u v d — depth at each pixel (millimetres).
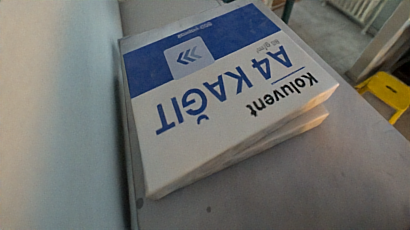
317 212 269
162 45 386
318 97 288
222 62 343
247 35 379
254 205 281
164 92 315
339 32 2643
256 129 262
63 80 247
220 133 263
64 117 225
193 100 300
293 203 278
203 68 338
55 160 189
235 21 410
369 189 279
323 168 301
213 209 283
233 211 279
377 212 263
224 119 275
